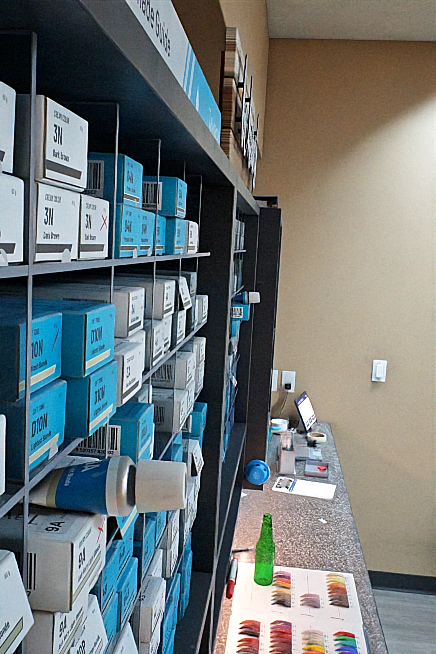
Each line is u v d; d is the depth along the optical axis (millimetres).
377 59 3274
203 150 540
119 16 258
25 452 264
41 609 277
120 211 381
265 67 3130
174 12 427
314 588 1790
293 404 3527
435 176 3309
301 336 3479
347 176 3356
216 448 902
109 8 244
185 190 589
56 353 309
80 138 292
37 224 258
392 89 3283
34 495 291
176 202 548
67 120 274
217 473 906
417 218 3343
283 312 3474
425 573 3557
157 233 526
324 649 1508
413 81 3267
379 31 3135
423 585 3562
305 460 2861
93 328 327
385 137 3313
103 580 422
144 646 554
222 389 891
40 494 291
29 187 251
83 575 289
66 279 577
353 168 3348
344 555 2000
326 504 2392
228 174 758
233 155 1002
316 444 3119
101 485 294
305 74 3320
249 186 1457
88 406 347
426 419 3458
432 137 3289
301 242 3421
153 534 581
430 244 3351
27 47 268
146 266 883
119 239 383
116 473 296
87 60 282
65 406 318
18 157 255
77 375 319
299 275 3442
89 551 296
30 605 277
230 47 922
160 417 658
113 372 370
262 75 2903
